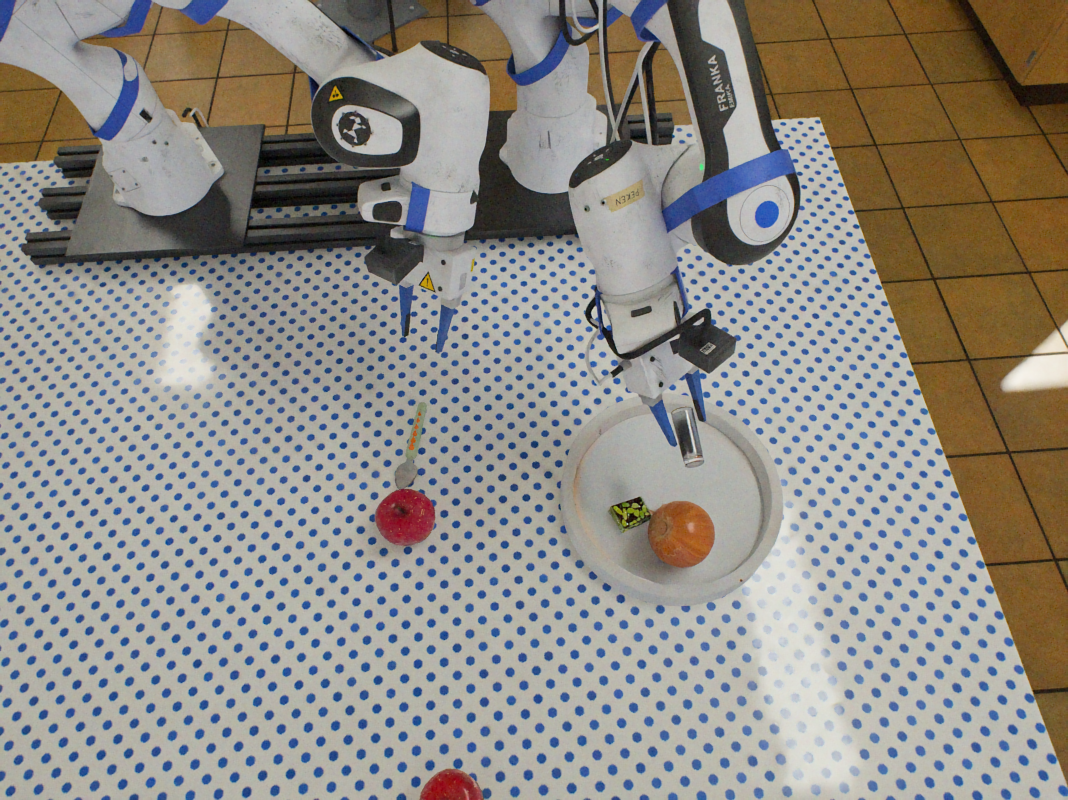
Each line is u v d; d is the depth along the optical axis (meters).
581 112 1.107
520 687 0.872
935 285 2.265
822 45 2.844
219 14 0.716
